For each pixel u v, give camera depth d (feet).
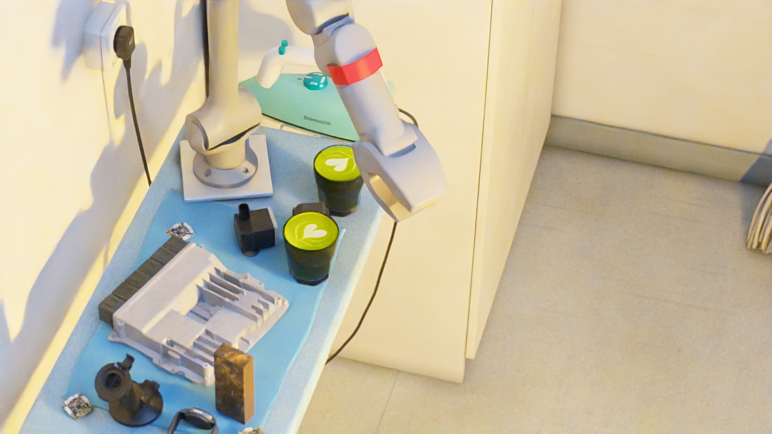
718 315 12.904
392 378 12.627
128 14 10.092
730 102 13.580
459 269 11.898
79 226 9.943
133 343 9.138
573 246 13.520
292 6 8.575
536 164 13.818
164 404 8.861
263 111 10.523
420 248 11.901
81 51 9.504
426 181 8.366
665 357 12.631
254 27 11.247
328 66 8.517
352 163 9.714
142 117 10.636
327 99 10.298
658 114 13.880
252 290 9.302
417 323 12.337
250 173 10.004
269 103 10.472
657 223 13.656
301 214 9.420
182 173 10.081
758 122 13.600
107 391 8.559
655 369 12.552
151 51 10.579
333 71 8.497
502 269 12.965
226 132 9.797
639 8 13.361
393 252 12.005
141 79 10.498
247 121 9.858
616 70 13.769
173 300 9.214
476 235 11.672
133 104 9.842
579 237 13.588
